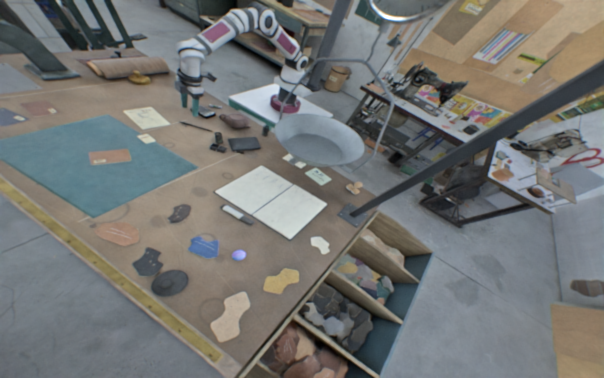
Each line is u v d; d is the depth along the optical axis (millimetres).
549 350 1547
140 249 530
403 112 1800
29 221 1149
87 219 538
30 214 511
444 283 1647
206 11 2998
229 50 3052
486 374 1323
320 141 656
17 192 531
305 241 671
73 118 709
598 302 1697
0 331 888
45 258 1073
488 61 2137
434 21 2158
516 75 2121
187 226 597
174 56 2551
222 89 2410
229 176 742
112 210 568
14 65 778
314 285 690
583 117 2090
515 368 1397
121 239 529
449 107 2652
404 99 1894
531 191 1460
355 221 770
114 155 665
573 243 2239
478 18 1972
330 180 871
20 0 1298
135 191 616
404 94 1922
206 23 2934
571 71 1886
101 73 845
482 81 2291
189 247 561
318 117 636
